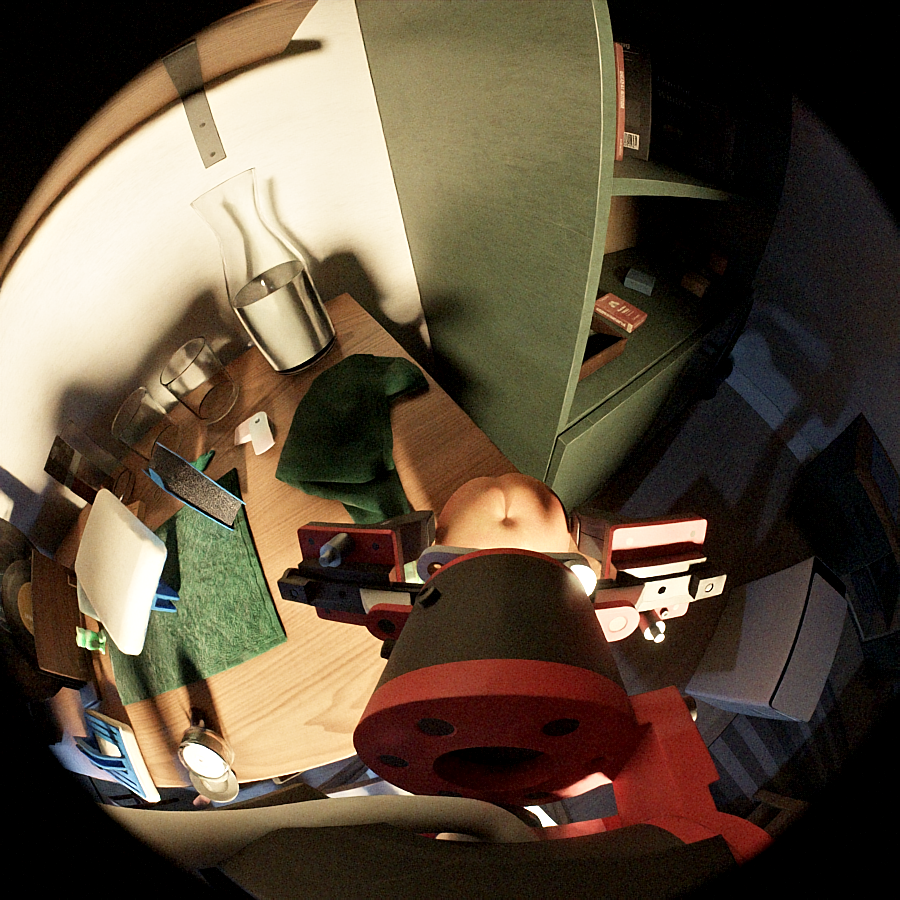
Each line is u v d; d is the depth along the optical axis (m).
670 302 0.557
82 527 0.285
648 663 0.782
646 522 0.108
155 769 0.100
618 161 0.232
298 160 0.252
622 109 0.168
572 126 0.122
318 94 0.177
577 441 0.435
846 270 0.347
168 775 0.103
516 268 0.288
